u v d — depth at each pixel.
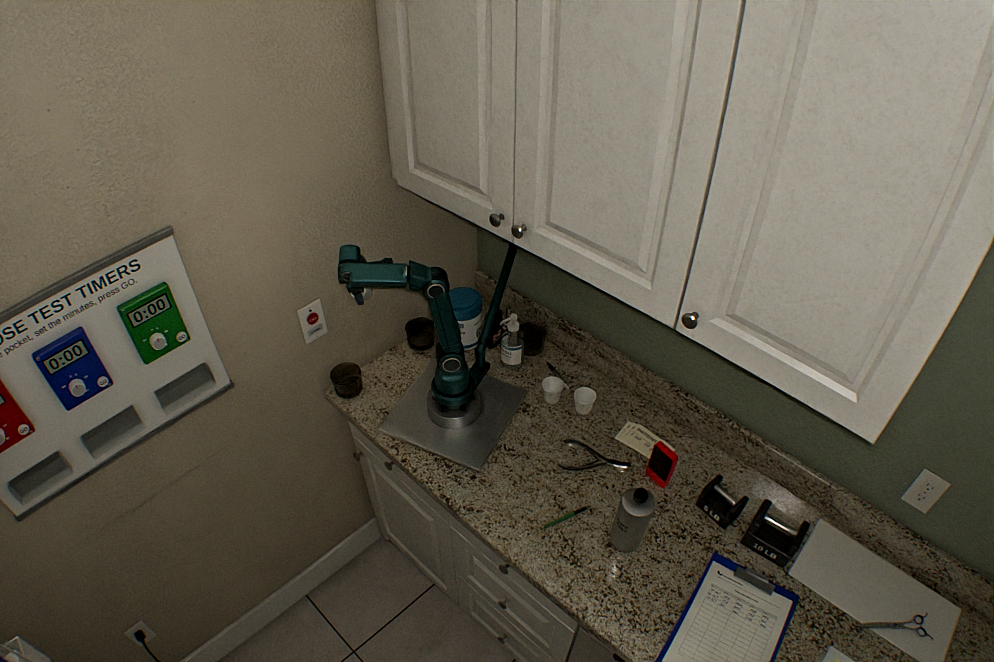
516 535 1.338
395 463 1.528
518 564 1.282
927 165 0.593
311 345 1.579
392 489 1.801
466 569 1.678
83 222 0.973
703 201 0.868
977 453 0.980
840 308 0.776
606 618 1.178
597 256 1.100
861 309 0.751
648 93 0.838
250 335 1.408
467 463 1.482
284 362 1.534
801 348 0.858
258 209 1.259
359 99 1.309
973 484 1.011
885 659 1.043
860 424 0.833
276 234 1.327
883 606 1.137
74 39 0.804
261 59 1.085
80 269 1.008
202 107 1.046
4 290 0.905
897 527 1.185
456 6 1.016
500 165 1.157
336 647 1.964
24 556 1.150
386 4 1.145
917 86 0.558
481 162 1.196
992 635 1.035
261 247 1.313
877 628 1.099
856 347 0.783
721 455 1.493
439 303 1.326
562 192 1.075
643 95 0.847
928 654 1.033
